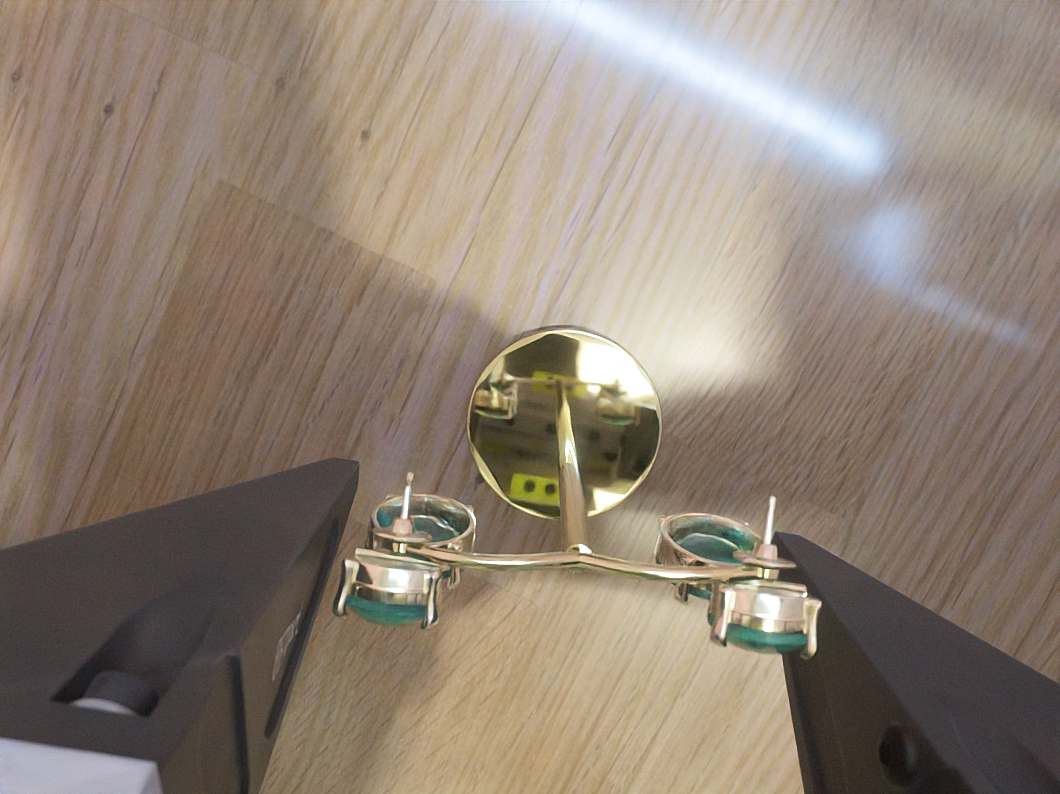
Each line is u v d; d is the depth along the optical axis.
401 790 0.190
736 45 0.164
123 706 0.059
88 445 0.180
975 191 0.166
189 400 0.178
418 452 0.178
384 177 0.170
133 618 0.070
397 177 0.170
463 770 0.189
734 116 0.166
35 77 0.169
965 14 0.161
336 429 0.178
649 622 0.182
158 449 0.180
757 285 0.170
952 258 0.168
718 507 0.178
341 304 0.174
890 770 0.076
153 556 0.080
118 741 0.056
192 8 0.166
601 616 0.182
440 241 0.171
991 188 0.166
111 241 0.173
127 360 0.177
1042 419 0.173
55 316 0.176
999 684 0.085
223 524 0.090
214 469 0.180
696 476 0.177
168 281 0.174
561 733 0.187
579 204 0.169
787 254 0.169
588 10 0.163
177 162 0.170
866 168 0.166
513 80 0.166
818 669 0.099
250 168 0.170
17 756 0.051
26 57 0.168
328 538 0.106
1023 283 0.169
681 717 0.185
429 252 0.172
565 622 0.183
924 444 0.174
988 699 0.082
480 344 0.174
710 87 0.165
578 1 0.163
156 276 0.174
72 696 0.062
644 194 0.168
